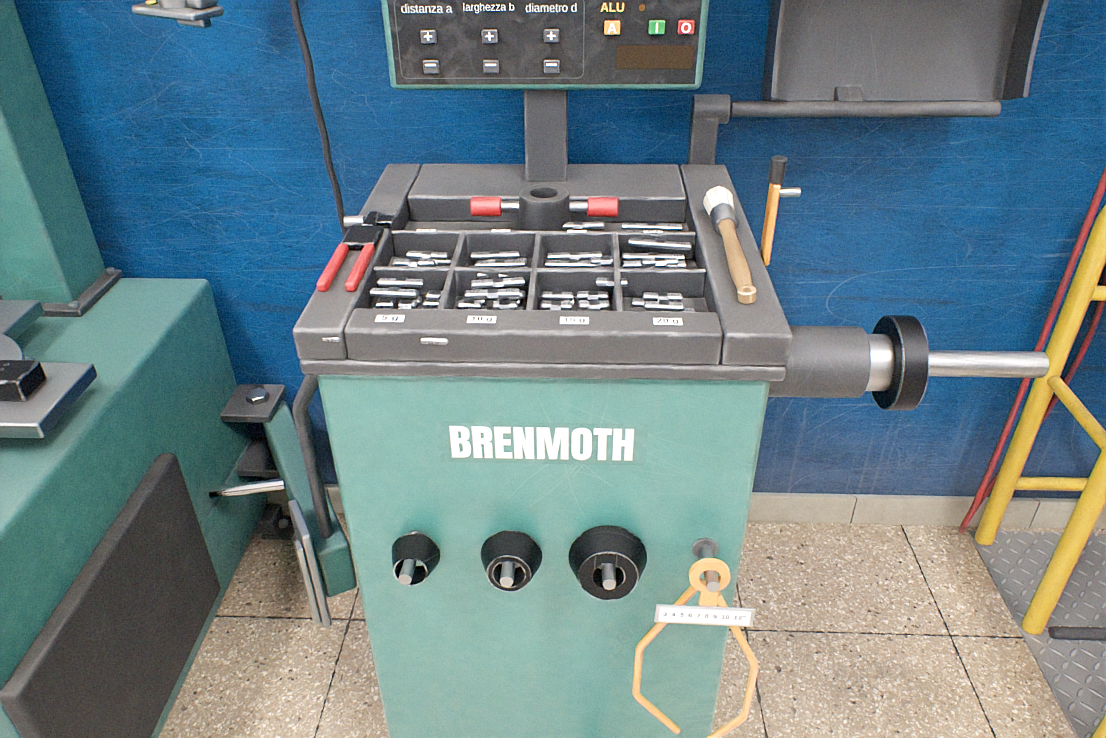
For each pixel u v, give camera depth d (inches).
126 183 59.89
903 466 71.25
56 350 54.01
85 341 54.91
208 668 62.60
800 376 43.63
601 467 37.88
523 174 48.42
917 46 49.18
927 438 69.48
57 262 56.48
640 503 39.00
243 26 53.52
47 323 56.96
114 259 63.39
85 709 45.20
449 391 35.87
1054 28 51.49
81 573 46.24
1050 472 70.92
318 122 47.79
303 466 60.61
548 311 34.94
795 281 61.92
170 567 54.42
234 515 67.48
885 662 62.28
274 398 66.11
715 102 49.26
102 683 46.79
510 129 56.49
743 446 36.84
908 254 60.32
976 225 58.86
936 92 49.98
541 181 47.45
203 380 61.60
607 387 35.39
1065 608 66.04
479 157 57.68
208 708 59.78
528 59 42.85
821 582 68.84
